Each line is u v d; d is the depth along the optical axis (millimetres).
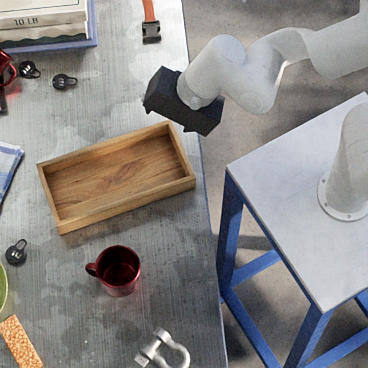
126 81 2014
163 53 2046
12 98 1996
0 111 1967
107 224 1863
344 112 1975
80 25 1982
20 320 1772
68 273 1816
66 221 1809
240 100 1537
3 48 2036
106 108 1983
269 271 2749
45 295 1795
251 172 1911
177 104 1616
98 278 1728
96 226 1861
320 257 1827
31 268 1820
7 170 1892
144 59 2039
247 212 2835
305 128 1958
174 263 1825
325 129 1957
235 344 2649
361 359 2627
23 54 2047
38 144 1945
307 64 3076
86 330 1764
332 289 1797
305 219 1864
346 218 1854
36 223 1864
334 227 1856
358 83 3043
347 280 1805
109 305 1786
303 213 1870
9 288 1801
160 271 1818
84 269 1819
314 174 1909
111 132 1957
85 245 1842
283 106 3003
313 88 3034
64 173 1902
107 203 1871
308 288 1798
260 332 2665
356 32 1388
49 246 1841
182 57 2041
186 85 1580
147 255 1833
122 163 1912
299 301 2707
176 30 2074
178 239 1848
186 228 1859
